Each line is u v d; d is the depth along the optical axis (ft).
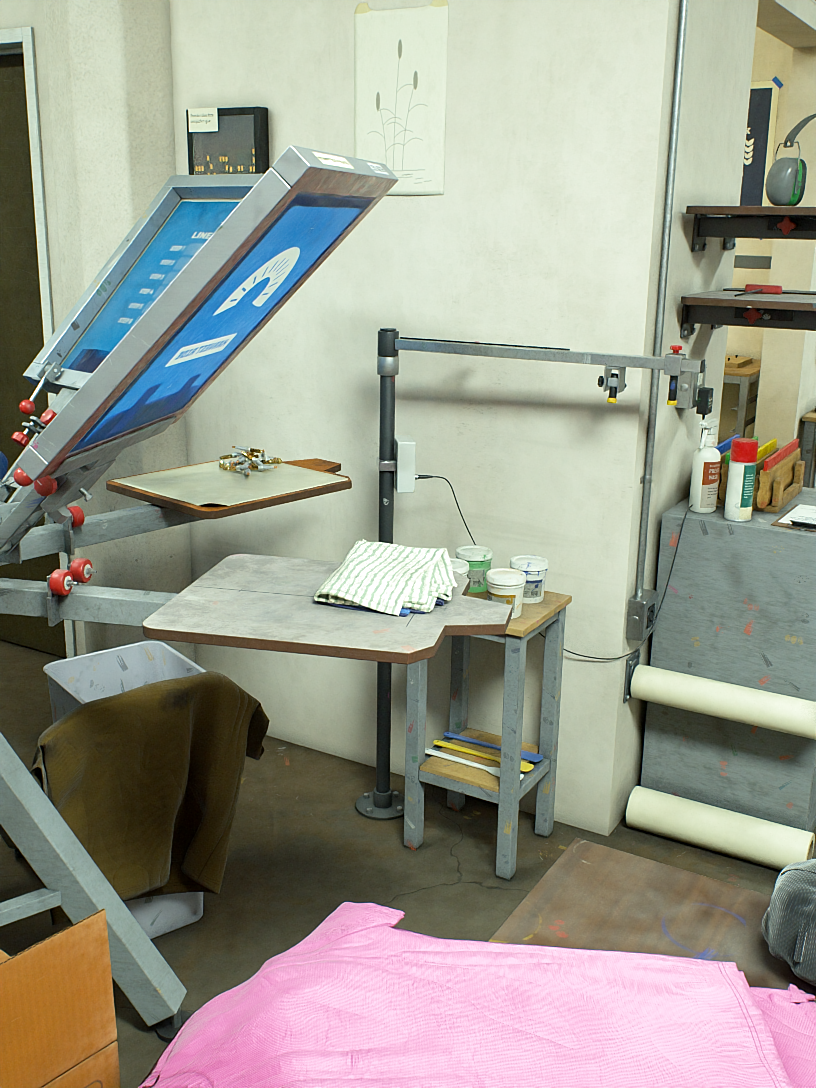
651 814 9.600
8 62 11.618
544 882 5.832
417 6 8.855
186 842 8.099
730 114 9.582
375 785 10.502
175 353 5.487
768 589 9.096
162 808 7.683
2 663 13.183
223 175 8.357
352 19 9.165
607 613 9.221
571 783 9.767
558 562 9.342
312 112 9.551
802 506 9.667
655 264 8.499
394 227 9.405
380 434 9.172
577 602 9.337
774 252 13.615
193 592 6.154
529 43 8.469
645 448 8.967
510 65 8.583
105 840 7.549
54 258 11.462
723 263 10.091
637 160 8.261
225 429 10.832
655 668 9.430
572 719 9.616
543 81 8.481
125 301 8.300
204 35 9.926
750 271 15.699
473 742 9.608
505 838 8.929
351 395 10.007
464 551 9.218
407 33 8.938
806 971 4.961
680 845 9.577
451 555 9.858
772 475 9.438
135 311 8.146
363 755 10.888
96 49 9.911
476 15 8.629
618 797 9.795
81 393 5.179
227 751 7.876
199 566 11.417
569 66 8.356
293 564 6.675
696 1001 4.186
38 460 5.319
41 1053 3.651
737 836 9.249
